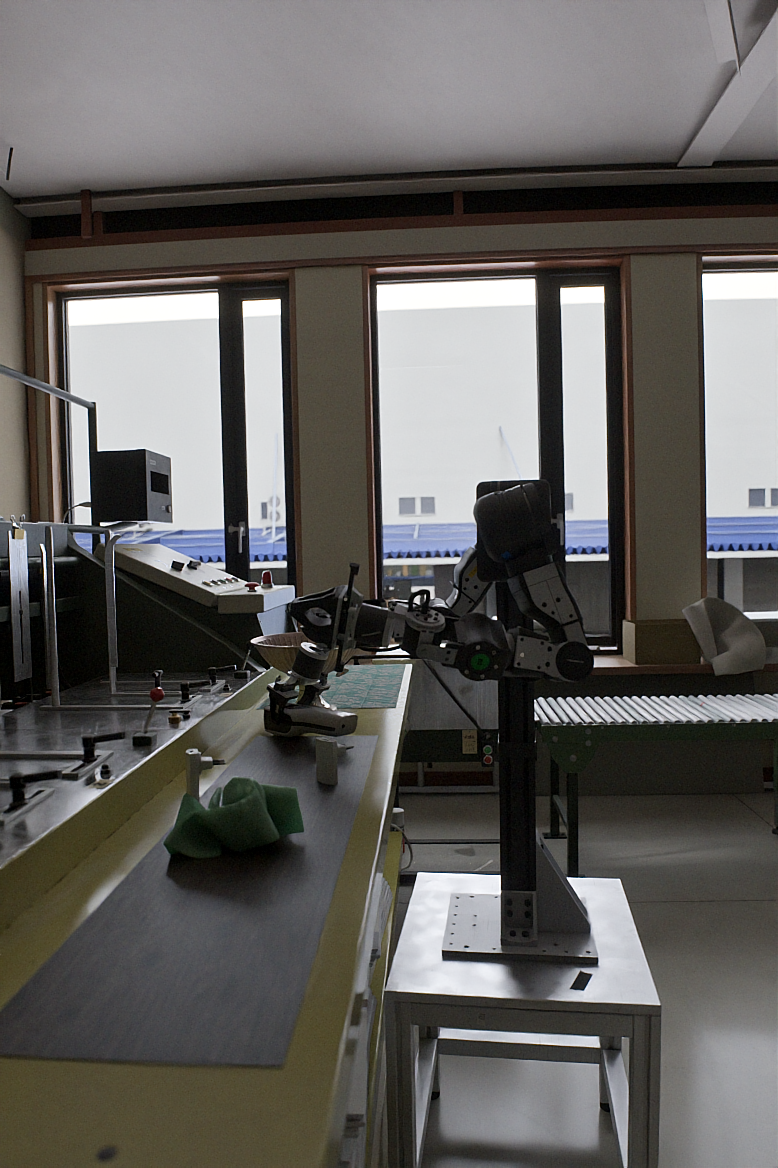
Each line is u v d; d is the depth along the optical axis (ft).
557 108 10.154
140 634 6.492
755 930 7.423
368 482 12.269
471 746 8.642
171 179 11.725
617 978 3.903
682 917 7.755
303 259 12.084
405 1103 3.868
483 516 3.755
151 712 4.011
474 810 11.184
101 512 8.024
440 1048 5.207
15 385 12.155
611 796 11.627
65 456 12.876
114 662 5.404
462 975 3.982
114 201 12.079
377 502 12.602
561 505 12.475
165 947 2.312
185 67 9.197
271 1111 1.612
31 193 11.967
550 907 4.345
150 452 8.106
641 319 11.908
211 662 6.466
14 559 5.391
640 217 11.855
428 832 10.358
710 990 6.439
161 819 3.462
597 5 8.295
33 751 3.831
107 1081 1.710
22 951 2.297
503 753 4.341
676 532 12.019
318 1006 2.000
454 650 3.628
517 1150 4.749
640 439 11.990
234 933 2.395
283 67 9.256
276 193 12.008
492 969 4.032
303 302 12.205
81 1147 1.508
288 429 12.635
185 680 5.917
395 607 3.731
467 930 4.394
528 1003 3.749
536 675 3.694
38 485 12.565
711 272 12.210
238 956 2.255
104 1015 1.962
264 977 2.139
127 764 3.647
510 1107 5.139
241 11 8.309
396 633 4.806
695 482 11.969
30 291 12.384
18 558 5.445
